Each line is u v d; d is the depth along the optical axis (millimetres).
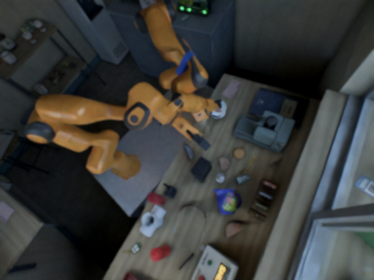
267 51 1848
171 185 1148
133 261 1020
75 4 2022
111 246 1794
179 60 1108
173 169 1186
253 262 921
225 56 1891
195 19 1503
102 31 2375
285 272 677
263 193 952
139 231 1075
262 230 967
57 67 2359
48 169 2278
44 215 2048
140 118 699
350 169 733
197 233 1017
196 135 739
